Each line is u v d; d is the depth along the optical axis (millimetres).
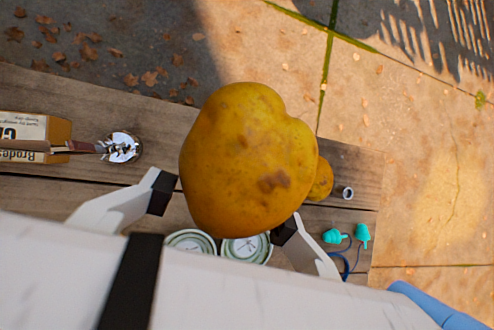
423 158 1683
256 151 71
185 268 56
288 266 374
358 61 1445
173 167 307
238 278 60
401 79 1589
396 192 1583
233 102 76
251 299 57
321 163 324
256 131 72
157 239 59
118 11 961
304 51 1298
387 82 1540
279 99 86
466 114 1873
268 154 72
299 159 78
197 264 58
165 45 1029
